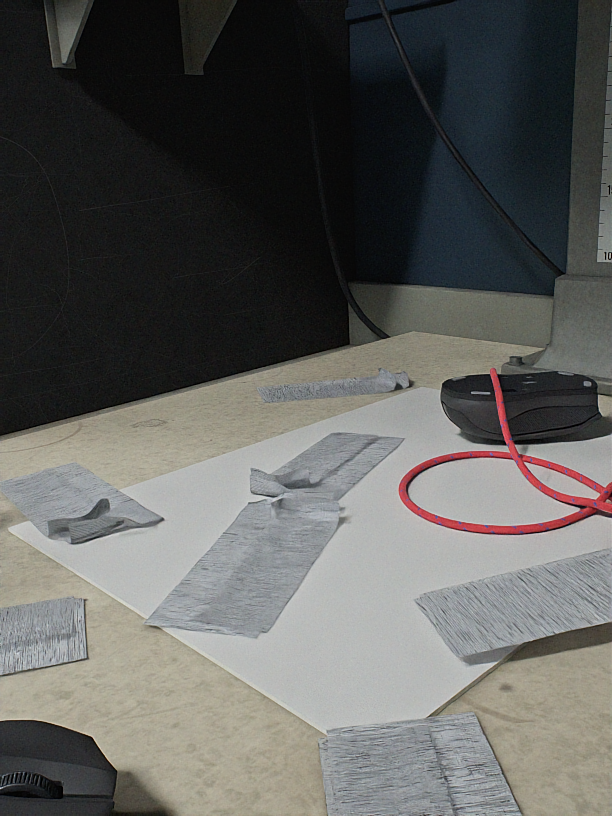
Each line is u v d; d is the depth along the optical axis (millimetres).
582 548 388
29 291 728
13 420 738
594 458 502
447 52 854
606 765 254
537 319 828
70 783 222
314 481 488
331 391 691
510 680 297
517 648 313
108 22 737
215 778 257
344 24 933
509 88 813
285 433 581
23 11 684
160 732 279
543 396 519
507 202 844
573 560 361
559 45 766
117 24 743
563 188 796
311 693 292
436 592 350
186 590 367
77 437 605
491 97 829
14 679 314
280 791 250
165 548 411
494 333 870
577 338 665
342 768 254
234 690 299
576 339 665
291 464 517
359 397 669
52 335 750
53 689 306
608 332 644
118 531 434
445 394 530
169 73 788
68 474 521
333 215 973
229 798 248
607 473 477
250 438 581
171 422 629
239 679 306
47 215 728
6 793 214
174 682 306
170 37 782
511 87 811
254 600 356
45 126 713
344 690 292
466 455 510
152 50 772
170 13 778
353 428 584
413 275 956
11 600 373
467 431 528
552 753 260
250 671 306
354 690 292
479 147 853
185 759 266
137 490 490
